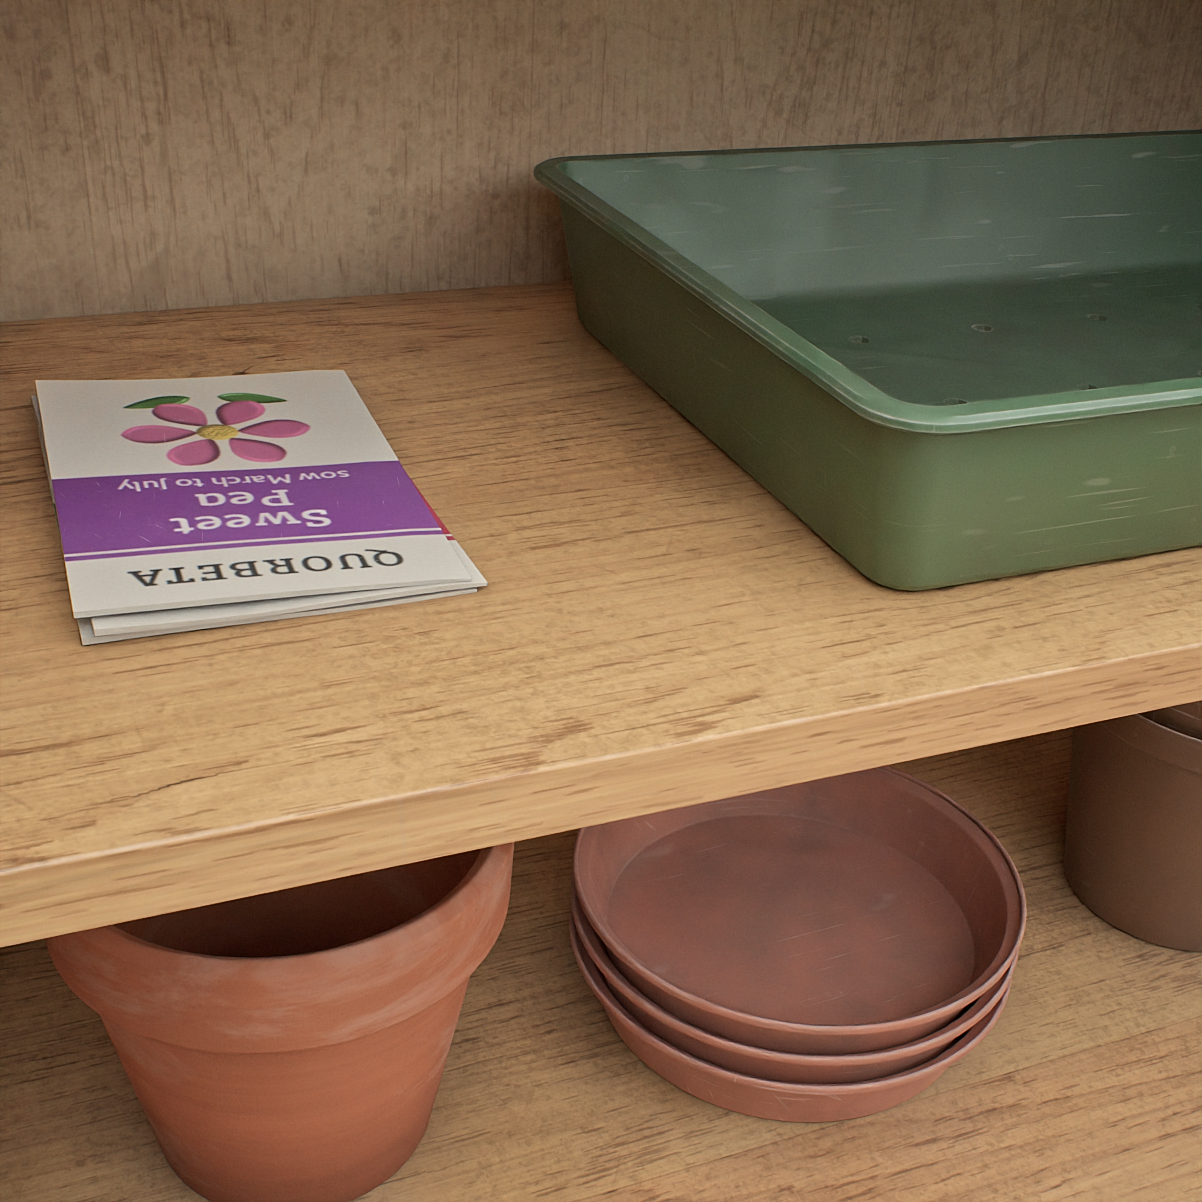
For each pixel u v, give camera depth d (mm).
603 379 455
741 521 377
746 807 584
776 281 518
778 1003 497
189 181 472
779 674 316
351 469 381
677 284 403
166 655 309
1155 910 564
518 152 507
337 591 327
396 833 277
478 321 493
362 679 306
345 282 506
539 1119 486
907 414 310
